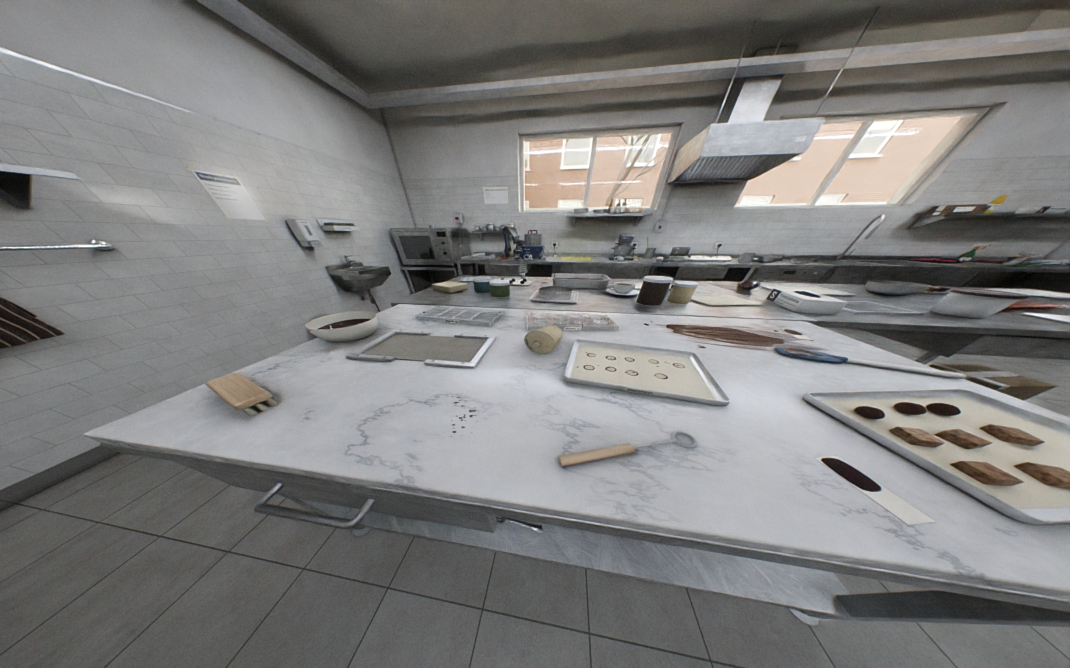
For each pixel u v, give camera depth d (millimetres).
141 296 1127
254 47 1422
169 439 321
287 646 590
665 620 629
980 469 262
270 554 761
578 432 332
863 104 1911
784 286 1246
